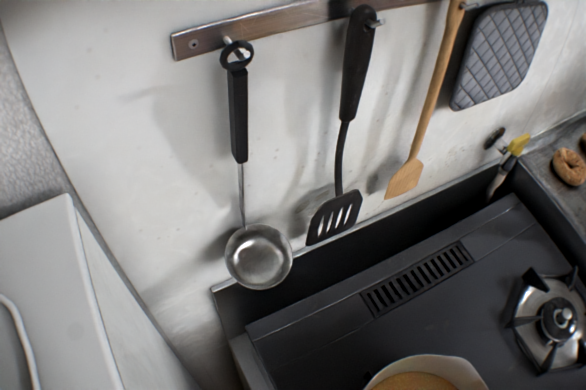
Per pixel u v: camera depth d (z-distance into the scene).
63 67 0.261
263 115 0.393
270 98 0.380
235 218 0.498
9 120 0.268
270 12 0.304
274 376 0.570
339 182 0.486
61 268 0.269
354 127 0.473
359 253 0.740
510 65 0.473
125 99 0.308
